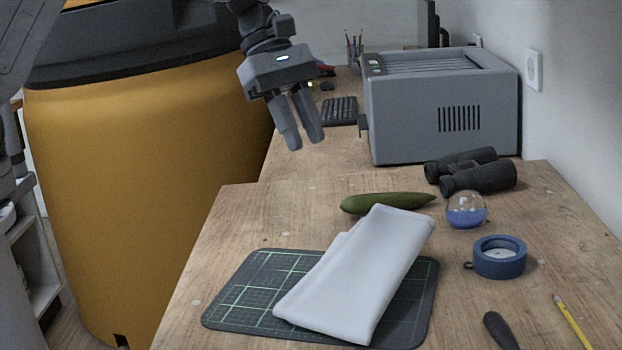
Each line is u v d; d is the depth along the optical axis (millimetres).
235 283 815
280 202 1076
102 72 1548
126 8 1489
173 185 1708
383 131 1310
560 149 1049
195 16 1636
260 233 964
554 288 706
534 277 739
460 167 1029
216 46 1677
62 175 1706
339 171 1358
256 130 1877
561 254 782
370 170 1342
